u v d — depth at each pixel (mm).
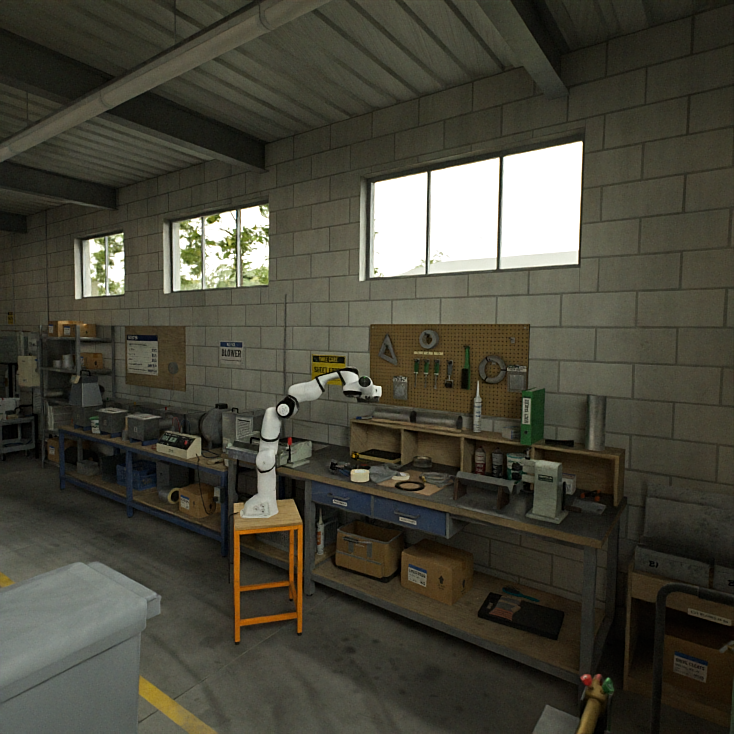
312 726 2223
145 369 5602
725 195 2509
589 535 2256
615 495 2648
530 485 2910
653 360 2723
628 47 2731
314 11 2585
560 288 2991
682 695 2330
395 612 2918
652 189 2693
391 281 3683
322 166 4020
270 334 4446
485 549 3338
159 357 5434
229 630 2929
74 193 5479
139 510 4864
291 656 2701
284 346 4322
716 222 2535
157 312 5453
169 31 2788
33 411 6713
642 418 2765
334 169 3950
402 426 3402
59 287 6784
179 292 5207
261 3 1930
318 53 2957
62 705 1450
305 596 3316
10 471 6143
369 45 2907
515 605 2813
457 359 3381
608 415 2865
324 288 4060
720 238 2528
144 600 1646
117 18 2647
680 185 2619
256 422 4099
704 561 2341
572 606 2902
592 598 2276
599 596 2933
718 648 2304
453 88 3338
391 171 3703
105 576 1777
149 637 2854
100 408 5417
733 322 2511
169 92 3469
